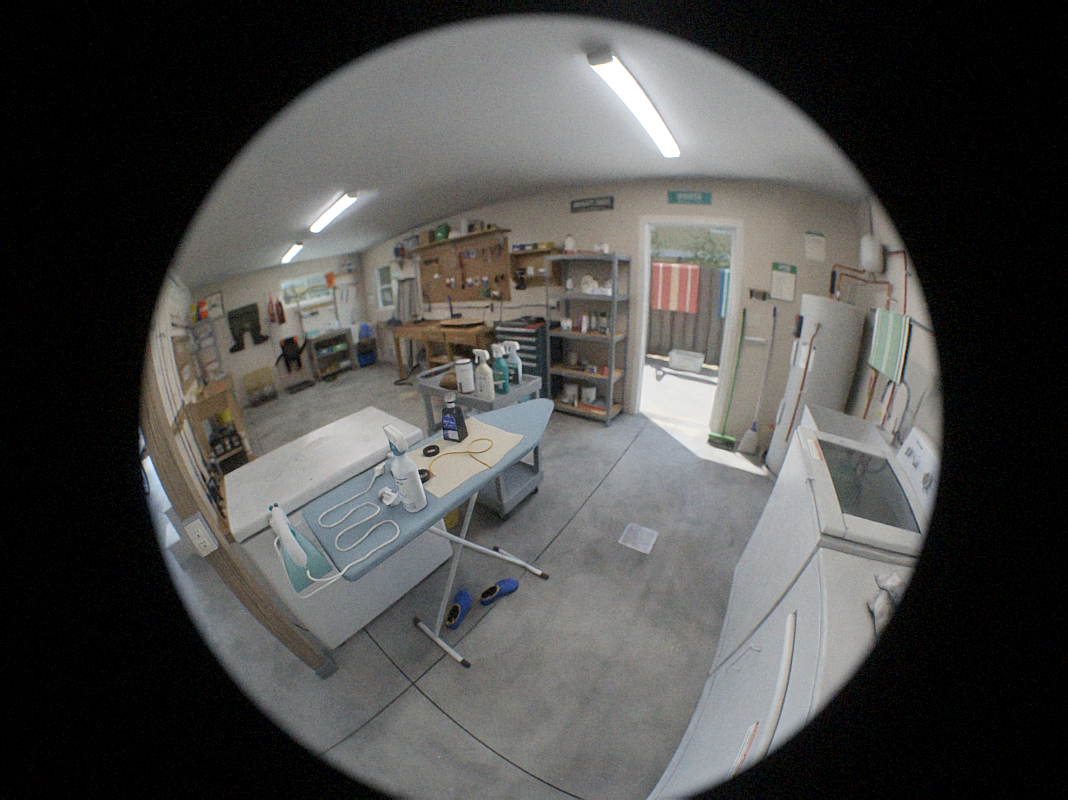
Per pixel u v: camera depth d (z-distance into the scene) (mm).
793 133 780
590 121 1267
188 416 1599
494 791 552
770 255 1943
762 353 2312
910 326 595
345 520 726
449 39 479
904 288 789
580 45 575
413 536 712
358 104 765
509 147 1650
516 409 1369
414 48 484
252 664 763
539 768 657
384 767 562
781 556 768
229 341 3619
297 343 4583
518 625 1275
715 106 847
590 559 1636
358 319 5874
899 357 689
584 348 3389
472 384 1713
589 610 1338
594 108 1109
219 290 3162
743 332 2353
